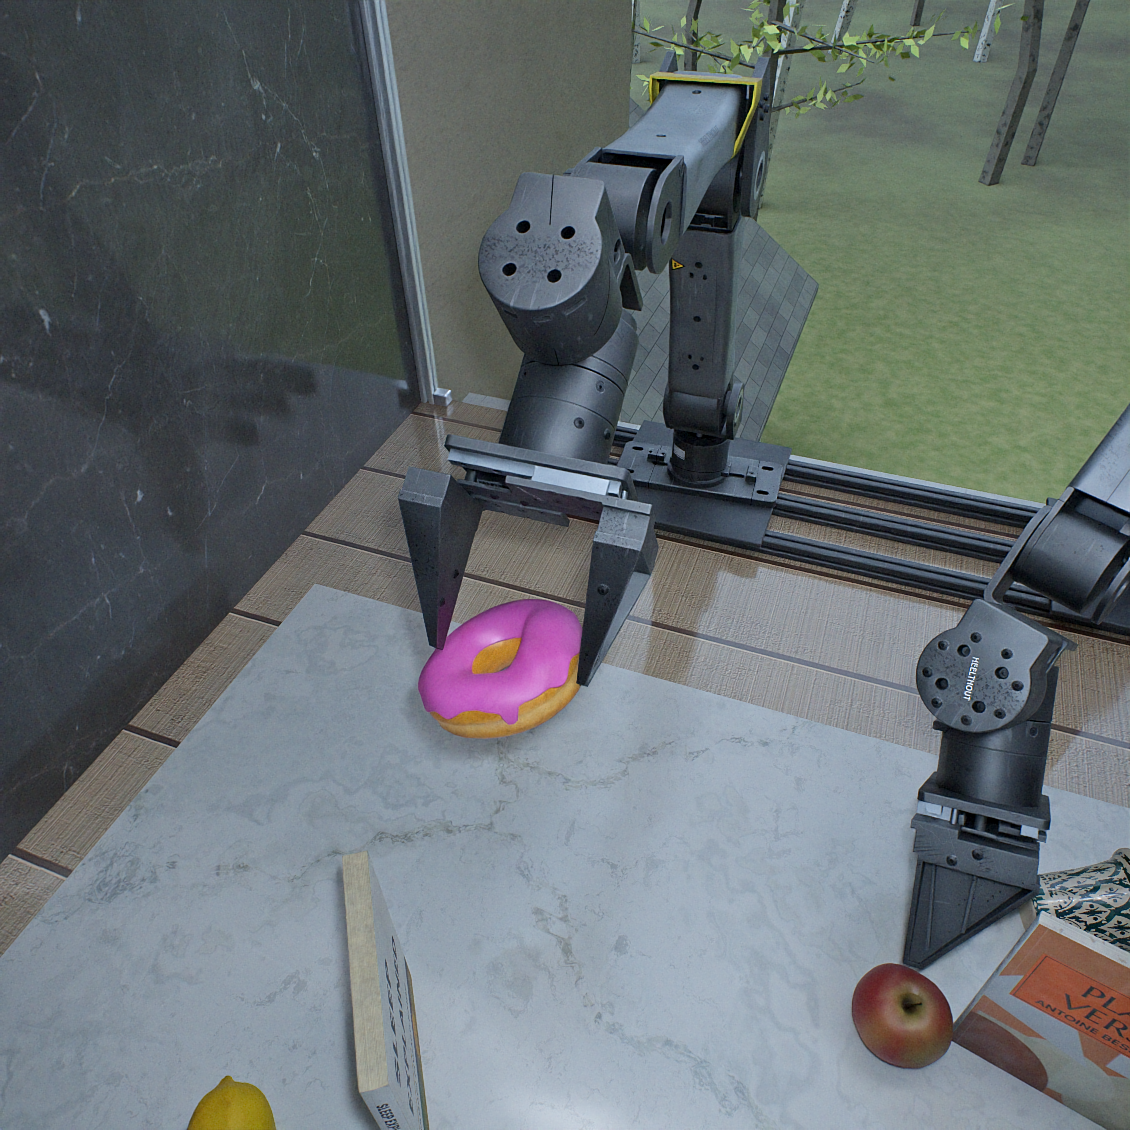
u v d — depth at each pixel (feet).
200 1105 1.759
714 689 2.701
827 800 2.404
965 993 2.024
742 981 2.055
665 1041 1.963
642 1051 1.949
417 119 3.719
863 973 2.062
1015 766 1.757
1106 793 2.404
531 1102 1.880
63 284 2.096
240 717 2.659
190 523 2.707
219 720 2.652
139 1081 1.927
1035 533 1.770
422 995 2.048
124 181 2.191
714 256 2.454
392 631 2.908
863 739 2.549
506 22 4.248
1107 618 2.766
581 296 1.315
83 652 2.422
